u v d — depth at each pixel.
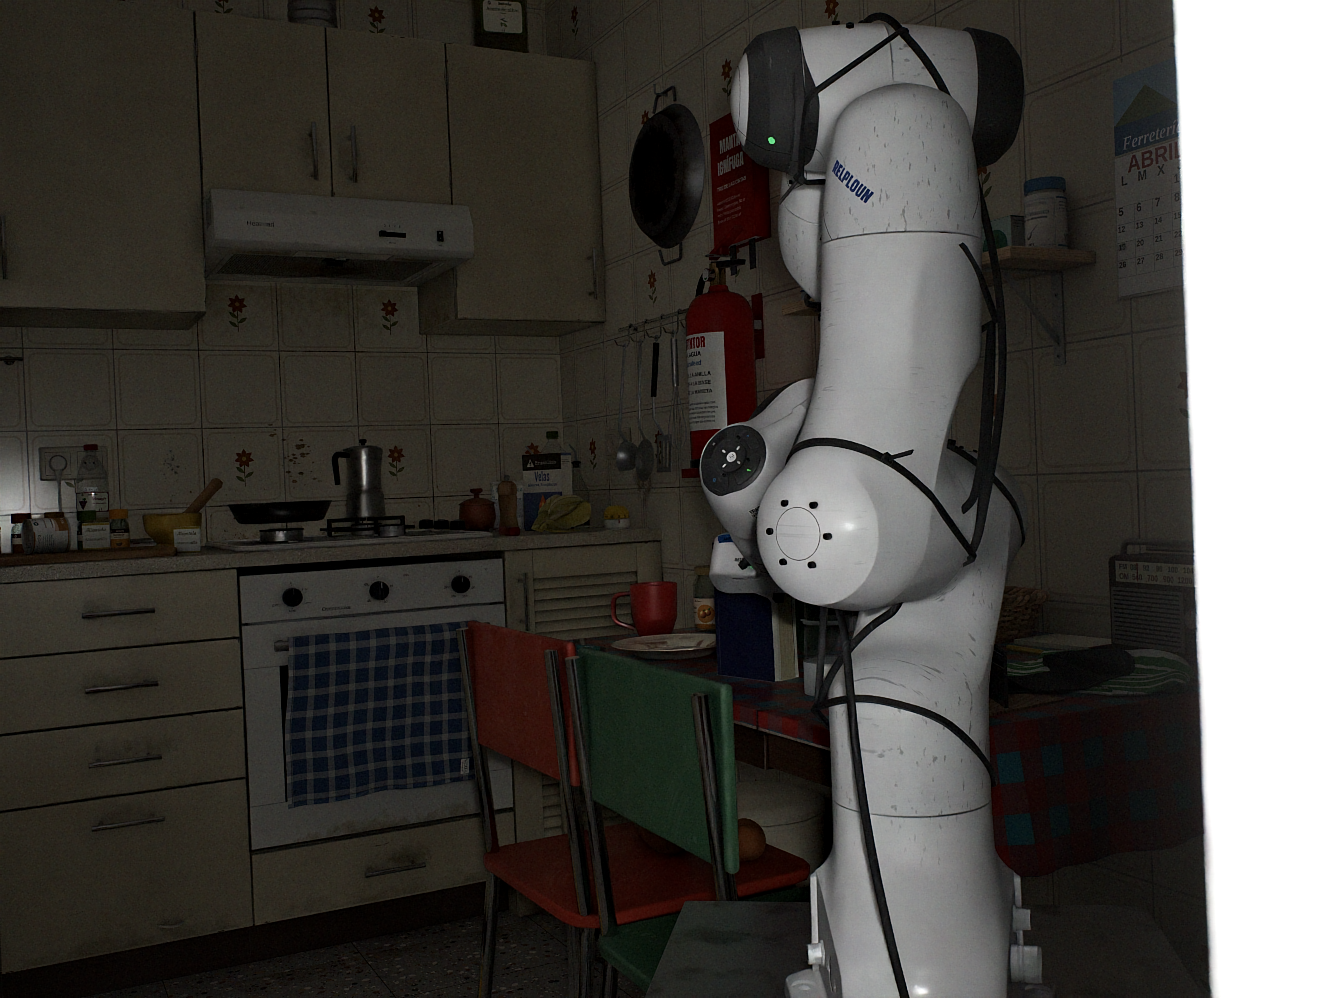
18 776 2.499
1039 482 2.007
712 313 2.609
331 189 3.059
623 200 3.280
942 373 0.829
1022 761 1.288
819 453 0.809
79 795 2.549
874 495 0.782
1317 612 0.085
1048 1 1.947
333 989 2.598
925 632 0.884
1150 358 1.803
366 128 3.100
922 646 0.875
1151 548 1.748
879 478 0.791
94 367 3.113
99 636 2.569
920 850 0.833
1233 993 0.093
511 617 2.981
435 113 3.182
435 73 3.183
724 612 1.679
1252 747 0.090
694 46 2.920
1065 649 1.792
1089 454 1.912
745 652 1.651
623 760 1.472
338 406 3.389
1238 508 0.090
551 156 3.327
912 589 0.827
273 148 2.997
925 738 0.835
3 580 2.485
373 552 2.825
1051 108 1.951
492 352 3.593
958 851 0.834
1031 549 2.028
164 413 3.186
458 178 3.208
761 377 2.723
